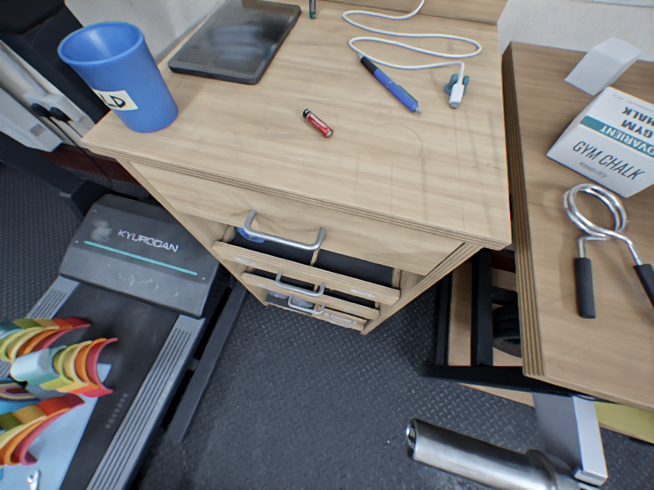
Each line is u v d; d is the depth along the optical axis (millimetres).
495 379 541
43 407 692
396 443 851
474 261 765
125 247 940
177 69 317
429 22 391
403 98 293
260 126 280
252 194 289
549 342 199
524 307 226
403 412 891
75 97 338
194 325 880
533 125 314
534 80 358
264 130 277
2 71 885
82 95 334
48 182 870
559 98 340
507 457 334
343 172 251
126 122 262
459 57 344
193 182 303
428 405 901
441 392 920
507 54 404
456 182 246
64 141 1202
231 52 331
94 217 982
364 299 723
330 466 822
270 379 934
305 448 843
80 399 774
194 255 920
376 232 286
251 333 1007
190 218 440
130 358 835
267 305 1046
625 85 354
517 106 332
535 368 198
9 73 884
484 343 640
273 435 858
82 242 953
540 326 204
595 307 212
